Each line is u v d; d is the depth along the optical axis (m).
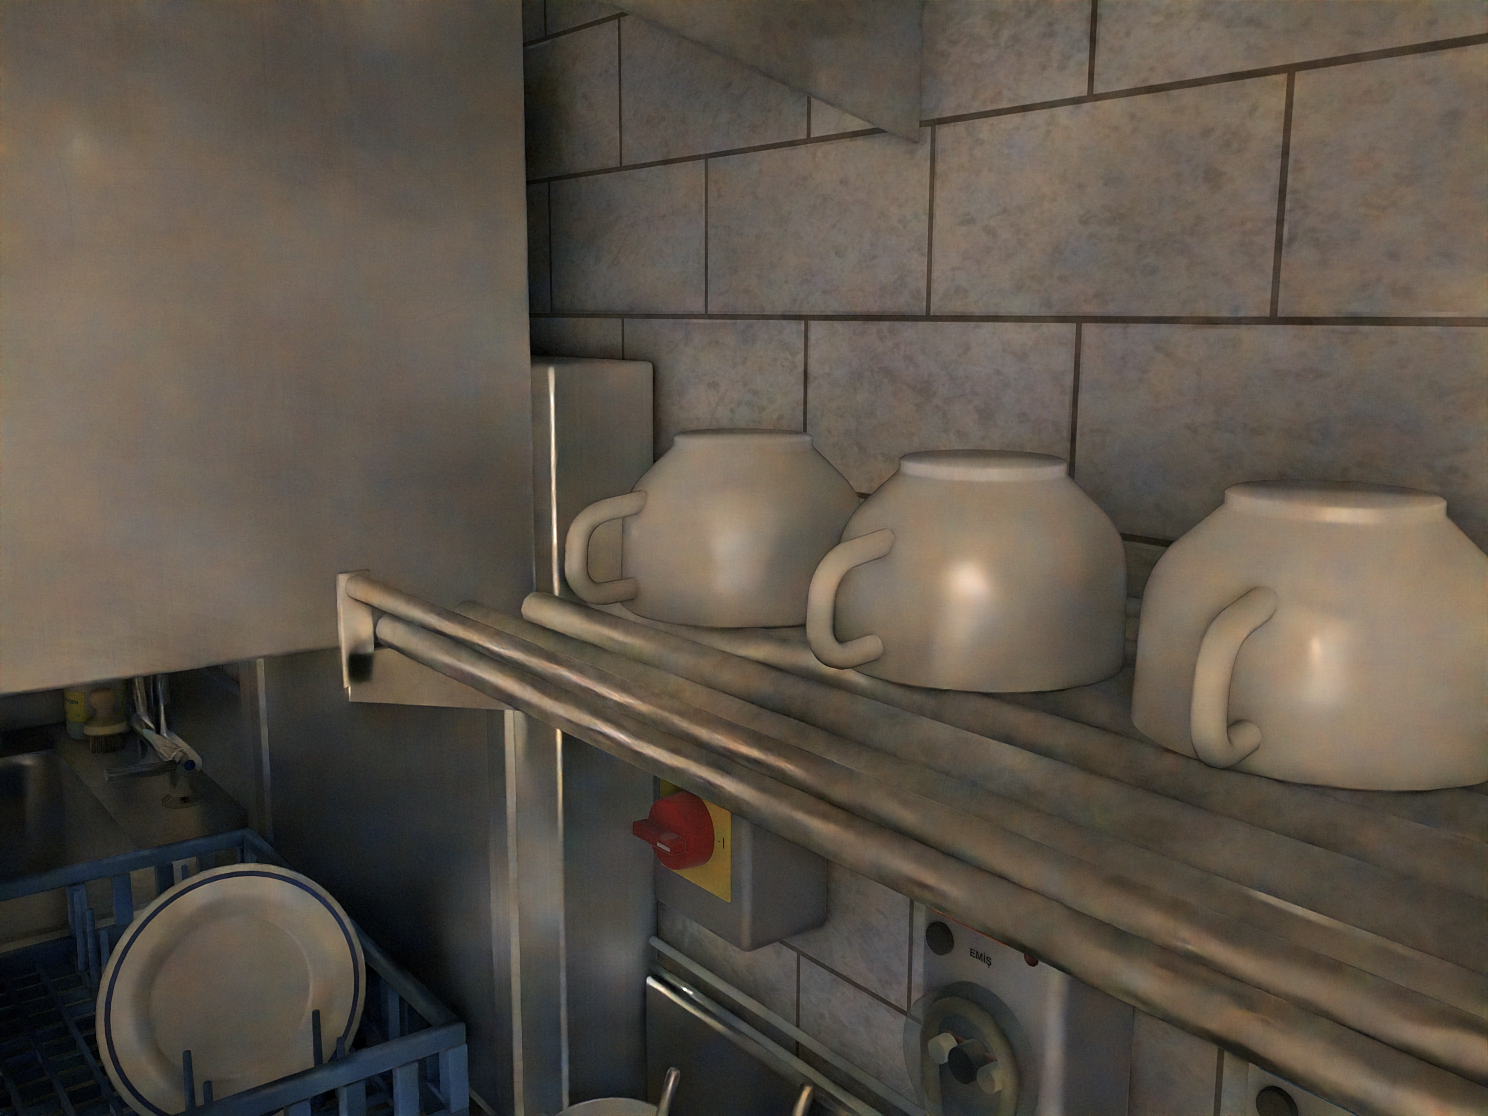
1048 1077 0.621
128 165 0.704
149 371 0.724
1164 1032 0.644
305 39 0.749
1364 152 0.525
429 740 1.079
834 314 0.776
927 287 0.716
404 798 1.132
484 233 0.830
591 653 0.496
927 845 0.294
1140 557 0.627
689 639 0.558
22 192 0.676
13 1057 1.122
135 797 1.757
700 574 0.534
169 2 0.705
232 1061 1.038
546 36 0.993
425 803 1.098
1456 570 0.360
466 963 1.067
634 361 0.912
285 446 0.774
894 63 0.688
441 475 0.836
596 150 0.956
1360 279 0.532
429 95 0.797
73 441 0.706
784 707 0.456
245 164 0.739
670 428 0.919
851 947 0.823
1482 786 0.376
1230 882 0.297
